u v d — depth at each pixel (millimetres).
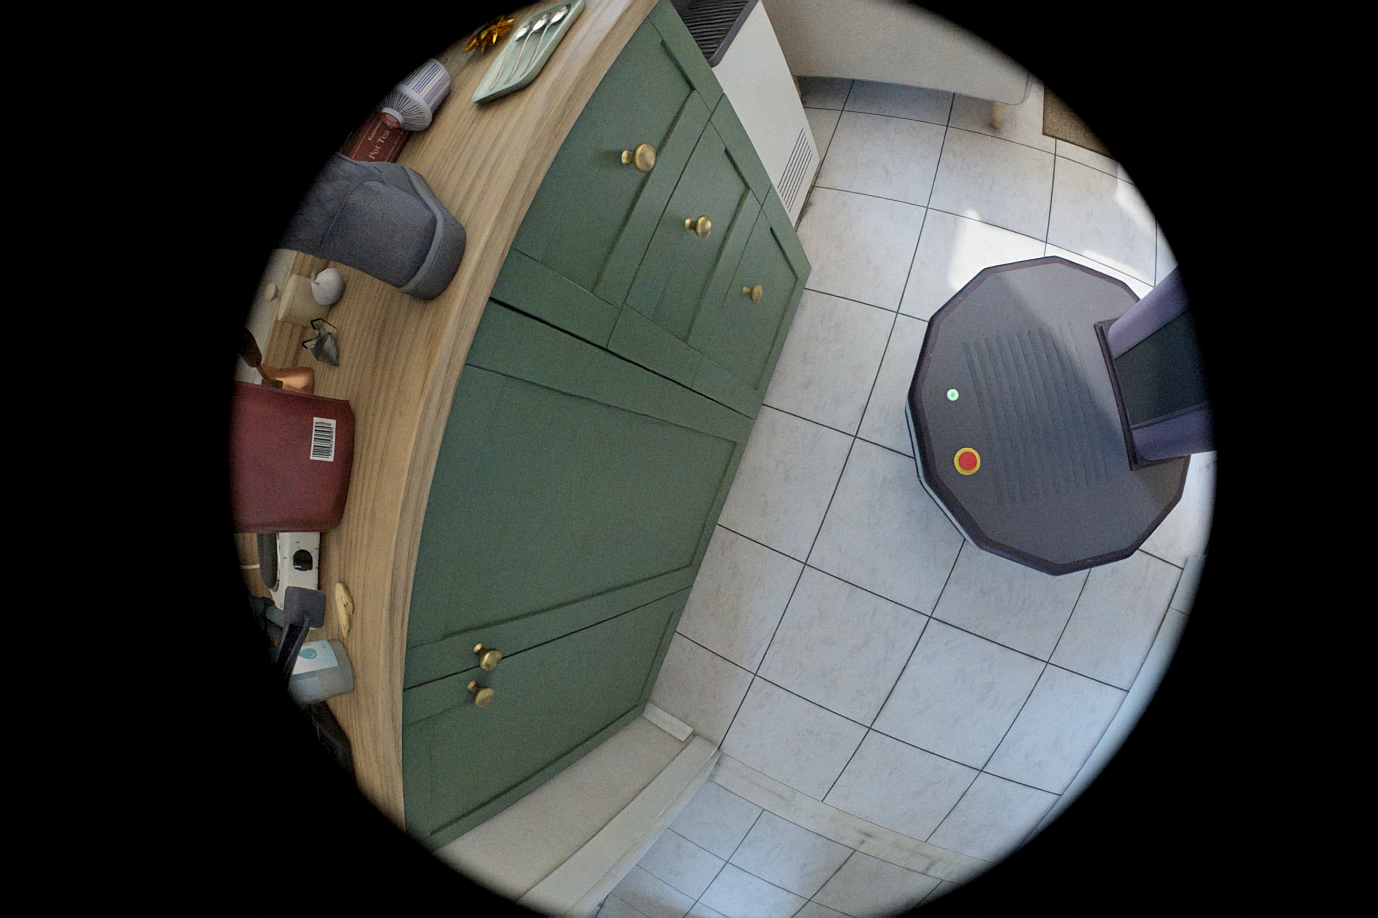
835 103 1099
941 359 731
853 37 766
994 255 916
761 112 746
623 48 322
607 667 816
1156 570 710
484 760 536
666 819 779
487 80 327
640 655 945
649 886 1128
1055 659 793
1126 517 577
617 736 1007
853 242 1058
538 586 550
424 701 399
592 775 837
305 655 300
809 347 1086
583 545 614
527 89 304
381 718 322
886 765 915
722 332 741
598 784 816
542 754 691
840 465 1036
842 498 1028
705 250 614
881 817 896
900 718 920
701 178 525
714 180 561
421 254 266
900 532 970
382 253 244
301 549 346
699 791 1095
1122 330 535
